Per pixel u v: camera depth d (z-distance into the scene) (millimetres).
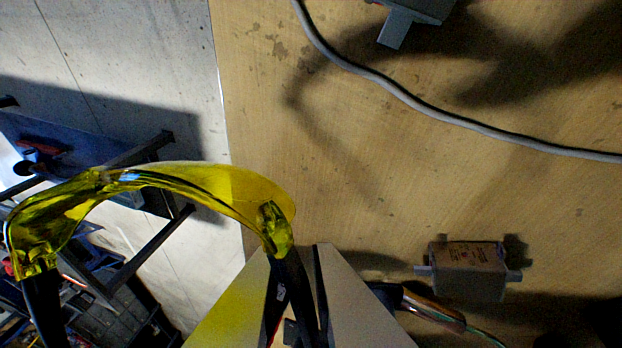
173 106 1412
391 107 151
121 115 1597
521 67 120
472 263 179
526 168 148
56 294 113
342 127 169
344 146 178
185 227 2258
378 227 217
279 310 240
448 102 140
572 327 218
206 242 2310
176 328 5062
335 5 128
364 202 204
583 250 169
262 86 169
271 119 183
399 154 168
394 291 262
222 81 176
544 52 114
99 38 1285
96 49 1335
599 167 136
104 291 1301
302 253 279
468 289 188
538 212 163
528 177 151
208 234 2204
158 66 1277
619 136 125
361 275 270
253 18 144
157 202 1744
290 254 68
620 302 179
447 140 153
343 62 140
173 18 1098
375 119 159
